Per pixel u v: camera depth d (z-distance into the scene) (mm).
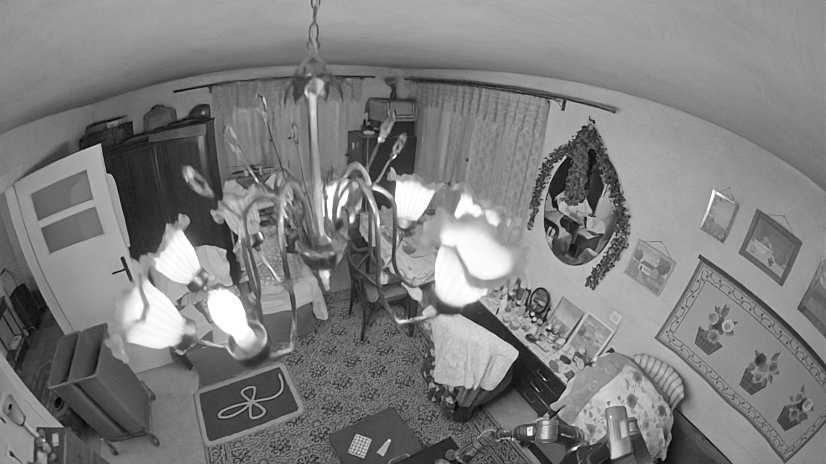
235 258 3370
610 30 460
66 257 1093
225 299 280
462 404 1787
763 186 726
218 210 643
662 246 1377
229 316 282
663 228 1354
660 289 1406
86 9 147
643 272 1513
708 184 1041
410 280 2393
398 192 768
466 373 1673
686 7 198
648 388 1150
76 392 834
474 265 473
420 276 2342
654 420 1011
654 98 1083
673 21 265
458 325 1735
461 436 1919
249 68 2463
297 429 1822
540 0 429
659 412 1026
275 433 1755
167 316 343
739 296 925
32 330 1433
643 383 1180
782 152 481
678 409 1266
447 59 1849
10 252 1174
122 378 1248
